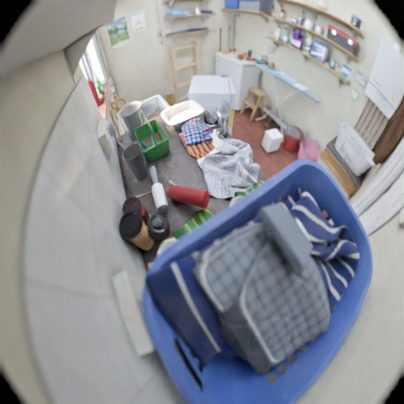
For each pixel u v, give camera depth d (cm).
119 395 9.1
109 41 120.3
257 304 24.3
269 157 196.1
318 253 28.1
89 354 9.8
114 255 30.8
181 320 24.9
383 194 59.0
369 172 97.5
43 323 6.0
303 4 55.7
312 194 39.7
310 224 32.3
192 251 29.3
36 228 9.9
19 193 7.8
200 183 65.8
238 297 25.3
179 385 16.0
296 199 38.8
